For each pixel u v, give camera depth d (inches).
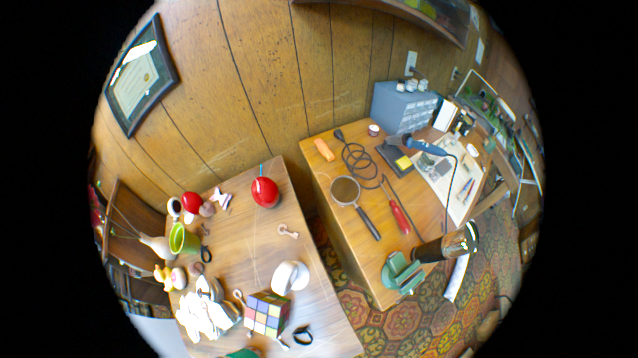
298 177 25.93
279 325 6.44
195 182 15.74
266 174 16.87
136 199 8.77
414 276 6.87
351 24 9.53
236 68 9.44
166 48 3.46
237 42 7.58
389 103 15.40
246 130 14.81
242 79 10.48
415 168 14.77
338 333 7.32
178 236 10.55
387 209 12.63
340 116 19.35
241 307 8.73
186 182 14.79
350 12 8.31
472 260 23.83
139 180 8.75
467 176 12.78
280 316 6.81
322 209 25.25
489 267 17.29
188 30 3.93
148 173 9.60
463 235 4.29
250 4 5.22
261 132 16.08
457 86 24.28
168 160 11.04
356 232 11.87
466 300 16.11
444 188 12.62
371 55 13.25
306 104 15.82
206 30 5.10
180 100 8.10
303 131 18.75
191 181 15.22
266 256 11.66
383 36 11.20
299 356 5.99
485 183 38.18
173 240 9.65
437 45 12.50
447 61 15.86
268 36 8.42
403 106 13.44
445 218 9.94
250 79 10.88
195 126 10.97
